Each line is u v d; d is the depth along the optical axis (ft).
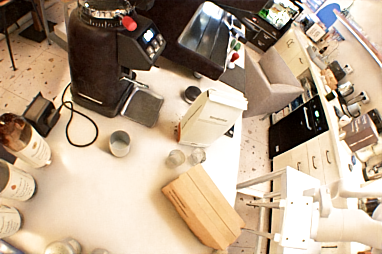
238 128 2.400
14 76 3.535
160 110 1.984
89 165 1.385
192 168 1.408
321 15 8.974
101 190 1.343
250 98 5.019
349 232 0.761
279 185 5.372
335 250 2.743
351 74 6.093
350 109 5.238
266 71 6.284
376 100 4.706
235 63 3.152
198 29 2.405
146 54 1.122
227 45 2.528
